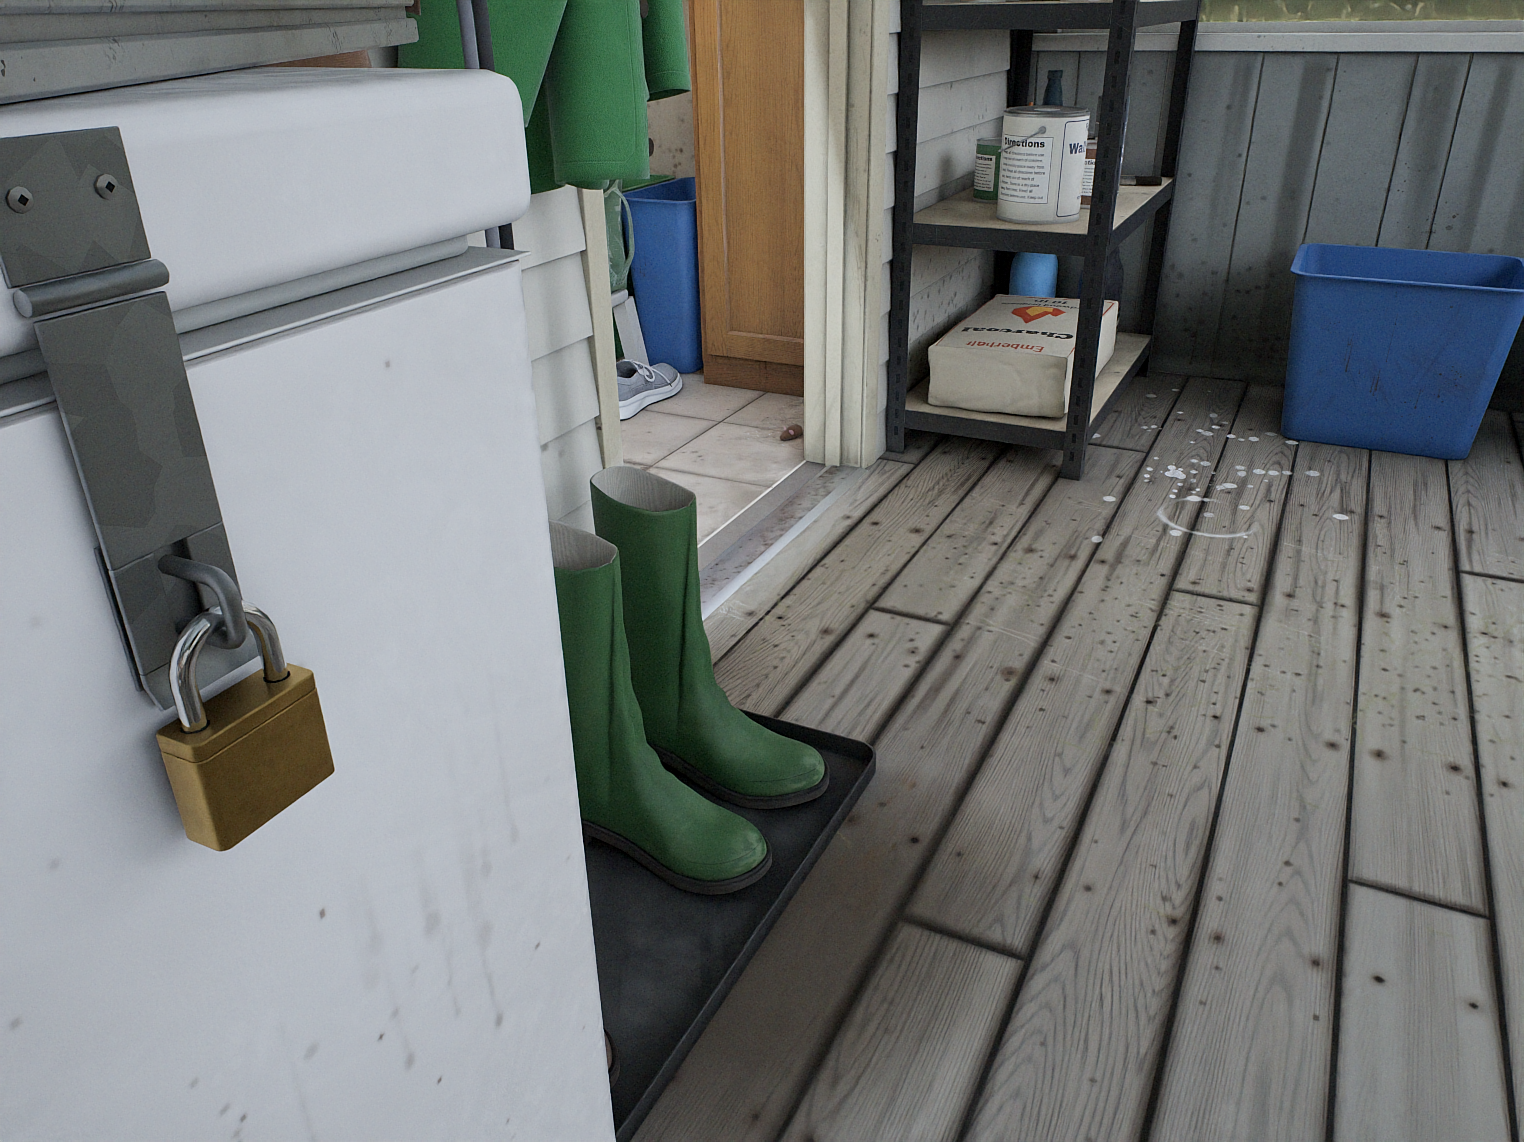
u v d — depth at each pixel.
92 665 0.274
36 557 0.256
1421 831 1.315
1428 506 2.140
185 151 0.270
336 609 0.342
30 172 0.238
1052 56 2.731
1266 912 1.203
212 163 0.277
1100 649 1.690
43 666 0.263
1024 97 2.775
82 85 0.286
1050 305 2.597
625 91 1.049
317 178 0.306
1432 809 1.350
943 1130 0.977
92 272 0.256
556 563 1.242
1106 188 2.029
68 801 0.275
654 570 1.303
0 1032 0.270
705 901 1.224
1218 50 2.560
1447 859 1.272
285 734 0.303
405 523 0.362
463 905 0.429
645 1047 1.054
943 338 2.404
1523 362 2.557
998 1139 0.968
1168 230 2.739
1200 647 1.691
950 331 2.443
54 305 0.243
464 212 0.359
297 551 0.324
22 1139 0.281
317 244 0.310
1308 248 2.554
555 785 0.471
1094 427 2.331
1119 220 2.193
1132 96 2.689
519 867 0.458
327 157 0.308
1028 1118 0.986
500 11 0.971
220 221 0.282
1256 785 1.395
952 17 2.030
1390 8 2.459
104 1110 0.301
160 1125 0.318
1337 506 2.146
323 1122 0.380
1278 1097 1.001
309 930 0.357
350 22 0.516
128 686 0.283
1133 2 1.893
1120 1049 1.049
